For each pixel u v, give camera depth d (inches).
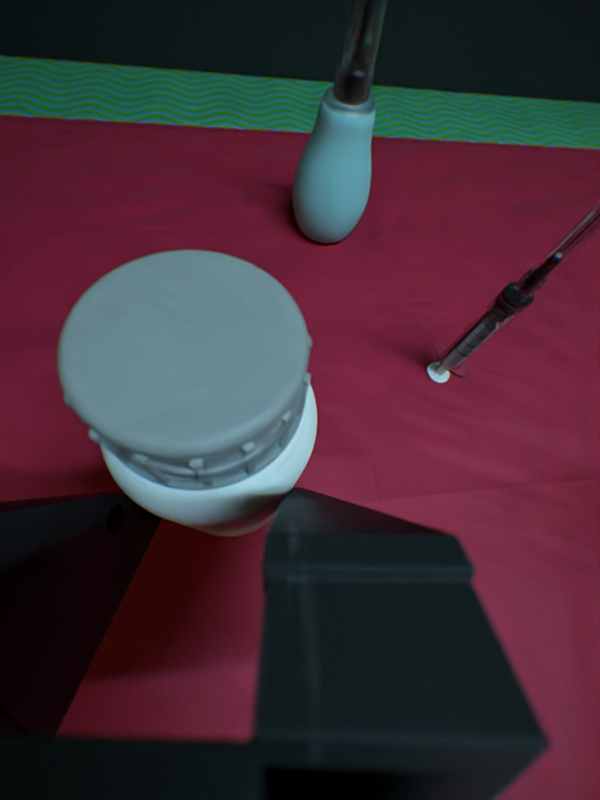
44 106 11.72
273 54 13.50
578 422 8.47
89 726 5.20
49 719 2.82
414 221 11.13
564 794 5.44
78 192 10.07
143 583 6.06
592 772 5.60
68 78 12.59
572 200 12.59
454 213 11.53
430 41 13.64
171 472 2.90
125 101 12.35
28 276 8.61
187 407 2.09
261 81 13.95
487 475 7.62
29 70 12.54
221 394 2.15
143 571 6.14
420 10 12.80
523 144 14.00
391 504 7.12
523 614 6.49
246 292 2.53
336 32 13.11
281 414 2.23
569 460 8.00
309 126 12.91
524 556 6.95
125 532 4.06
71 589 3.10
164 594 6.02
